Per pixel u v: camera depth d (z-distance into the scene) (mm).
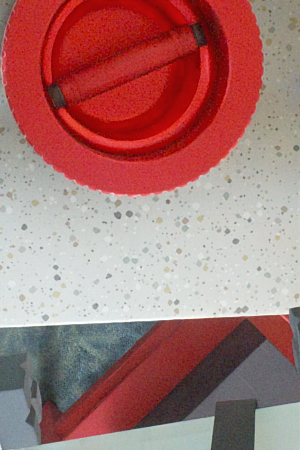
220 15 406
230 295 511
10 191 482
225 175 499
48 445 178
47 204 486
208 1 404
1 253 486
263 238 508
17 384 212
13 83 396
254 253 509
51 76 426
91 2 462
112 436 178
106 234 494
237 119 415
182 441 172
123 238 495
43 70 423
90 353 1453
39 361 1442
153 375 1318
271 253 510
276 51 492
